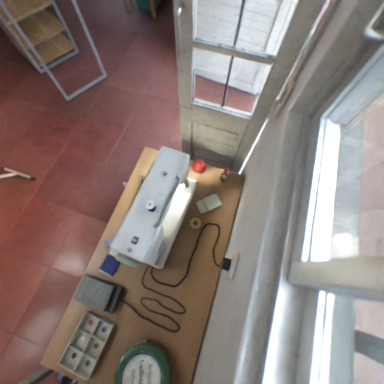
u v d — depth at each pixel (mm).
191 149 1285
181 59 742
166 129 1981
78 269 1529
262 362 335
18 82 2221
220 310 608
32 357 1337
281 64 640
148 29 2524
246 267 473
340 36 363
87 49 2402
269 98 761
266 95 754
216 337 552
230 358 387
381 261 195
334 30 382
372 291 196
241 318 396
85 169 1831
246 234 580
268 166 573
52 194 1747
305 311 340
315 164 402
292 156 486
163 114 2047
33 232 1632
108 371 700
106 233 869
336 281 245
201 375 589
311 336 307
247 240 546
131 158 1868
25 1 1947
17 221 1665
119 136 1956
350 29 350
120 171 1821
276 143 563
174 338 732
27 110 2080
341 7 383
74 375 696
